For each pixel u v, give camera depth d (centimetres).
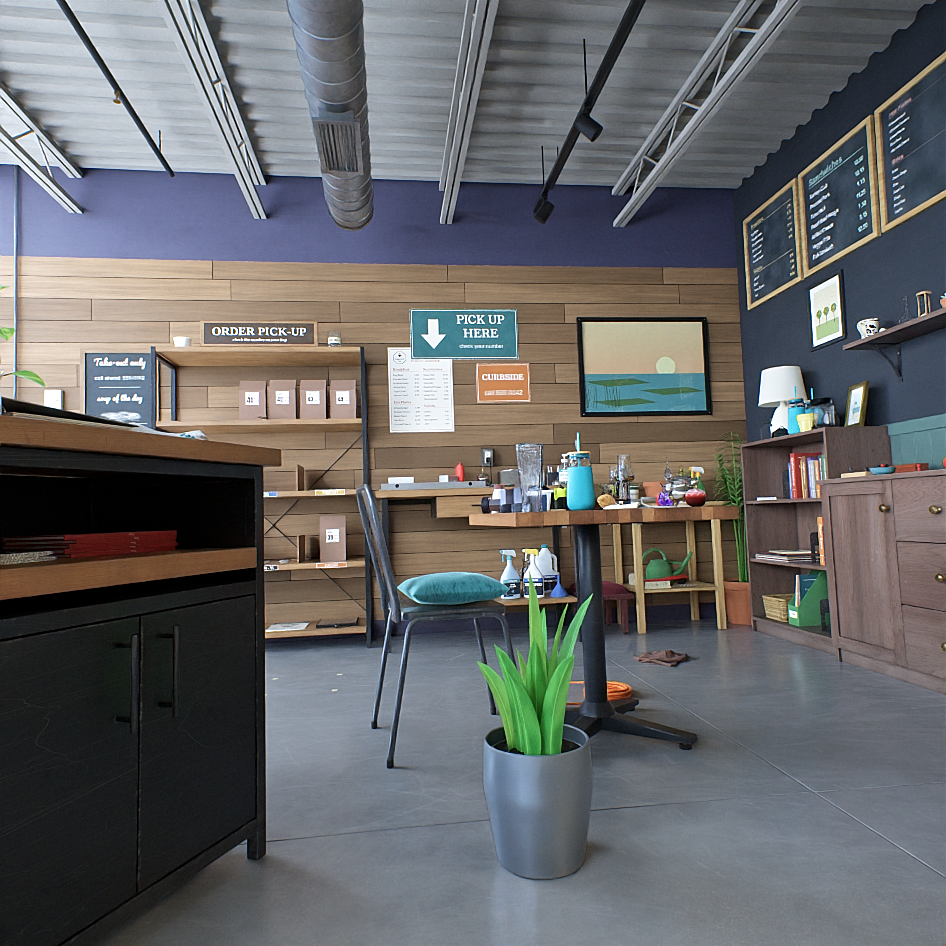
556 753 144.1
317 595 424.6
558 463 450.3
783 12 272.5
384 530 376.4
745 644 365.7
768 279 436.9
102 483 174.5
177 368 423.9
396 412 439.0
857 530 303.4
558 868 138.6
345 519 414.2
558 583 399.0
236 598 149.2
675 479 222.0
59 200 406.4
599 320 458.5
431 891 135.9
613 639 390.6
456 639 406.8
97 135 387.3
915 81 315.7
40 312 416.3
